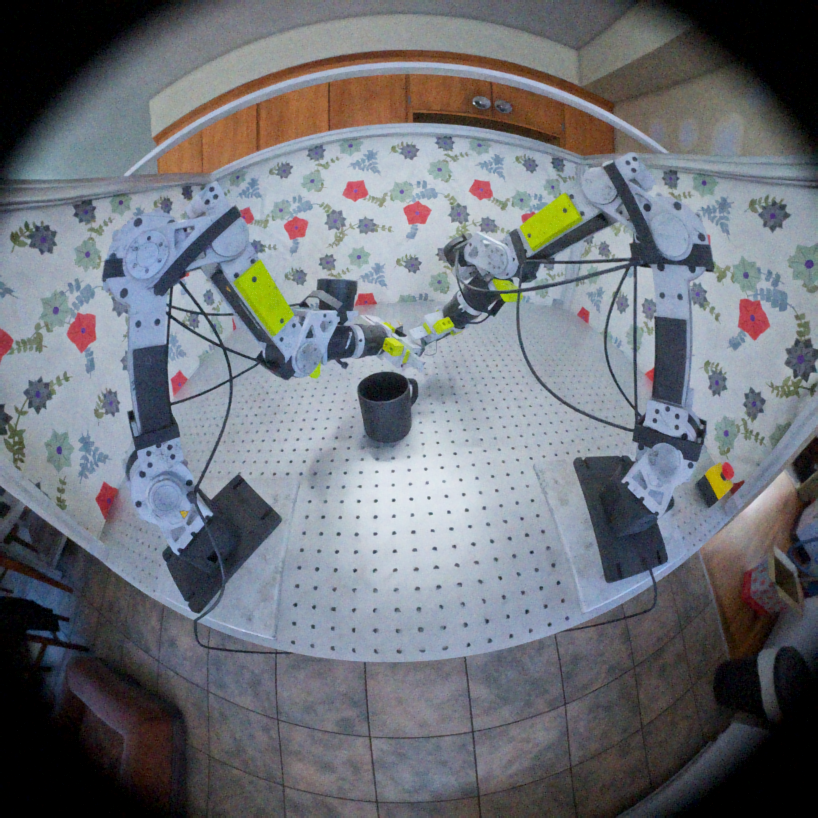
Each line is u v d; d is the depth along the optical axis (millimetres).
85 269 153
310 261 817
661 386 182
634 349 196
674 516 275
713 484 256
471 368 600
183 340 599
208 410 513
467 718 418
